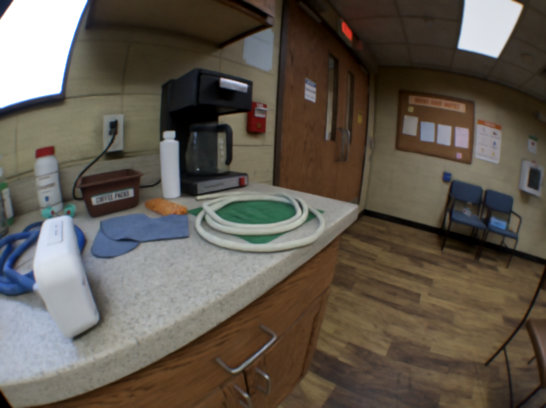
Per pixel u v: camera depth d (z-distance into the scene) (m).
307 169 1.522
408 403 0.549
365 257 1.988
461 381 0.536
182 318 0.148
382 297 1.392
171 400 0.169
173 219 0.338
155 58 0.521
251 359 0.239
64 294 0.077
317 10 1.116
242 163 1.002
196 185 0.491
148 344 0.121
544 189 1.177
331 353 0.947
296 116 1.271
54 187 0.297
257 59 0.890
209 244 0.276
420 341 0.926
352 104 2.034
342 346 0.991
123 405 0.108
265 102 1.021
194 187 0.489
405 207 2.833
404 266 1.796
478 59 1.201
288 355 0.479
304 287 0.410
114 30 0.349
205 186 0.511
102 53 0.358
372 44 1.900
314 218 0.398
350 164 2.281
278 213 0.413
